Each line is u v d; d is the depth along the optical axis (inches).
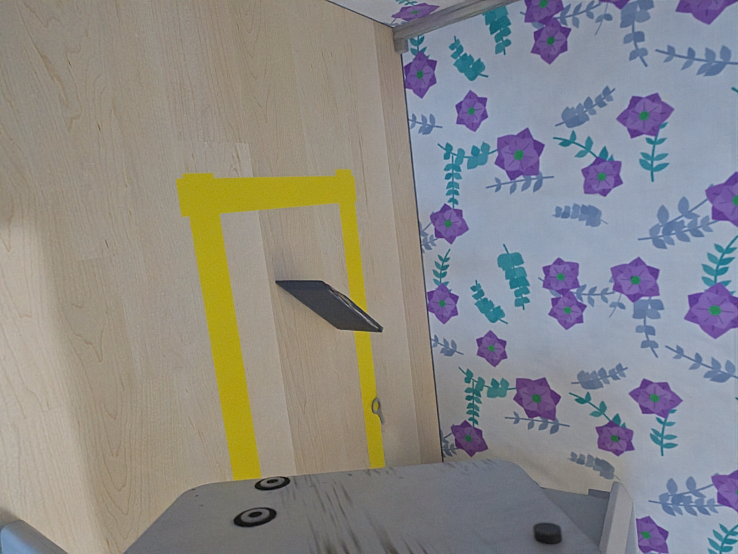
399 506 3.72
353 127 28.49
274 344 23.17
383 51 31.20
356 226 28.58
